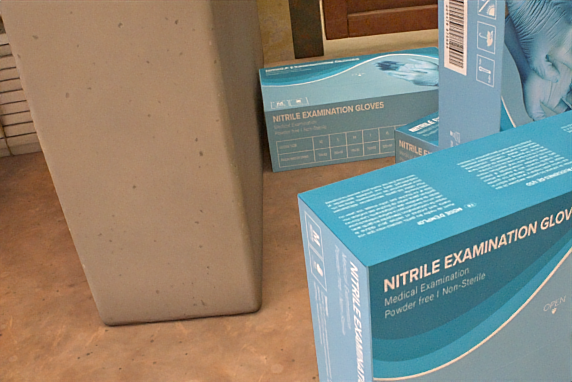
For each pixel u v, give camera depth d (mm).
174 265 333
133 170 303
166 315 351
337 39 849
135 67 276
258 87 574
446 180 232
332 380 267
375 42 816
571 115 271
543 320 245
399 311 206
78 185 306
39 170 574
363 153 508
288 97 505
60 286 401
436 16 762
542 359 258
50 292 396
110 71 277
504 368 249
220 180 307
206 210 316
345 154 507
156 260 331
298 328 340
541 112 324
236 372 315
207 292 343
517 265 221
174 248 328
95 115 287
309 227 234
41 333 359
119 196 310
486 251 210
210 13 267
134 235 323
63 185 306
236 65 361
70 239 453
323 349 266
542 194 215
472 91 329
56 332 359
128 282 339
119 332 353
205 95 284
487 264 214
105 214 316
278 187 487
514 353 247
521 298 231
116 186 307
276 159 505
